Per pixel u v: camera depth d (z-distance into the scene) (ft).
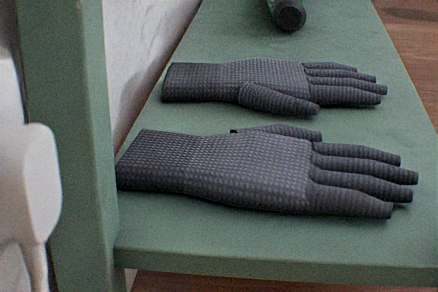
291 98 1.769
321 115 1.808
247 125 1.746
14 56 1.092
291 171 1.371
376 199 1.286
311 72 1.965
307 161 1.426
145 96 2.228
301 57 2.285
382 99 1.923
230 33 2.563
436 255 1.189
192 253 1.215
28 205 0.712
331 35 2.551
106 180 1.166
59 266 1.212
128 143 1.646
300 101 1.766
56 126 1.061
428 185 1.439
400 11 5.392
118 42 1.813
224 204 1.374
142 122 1.766
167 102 1.897
